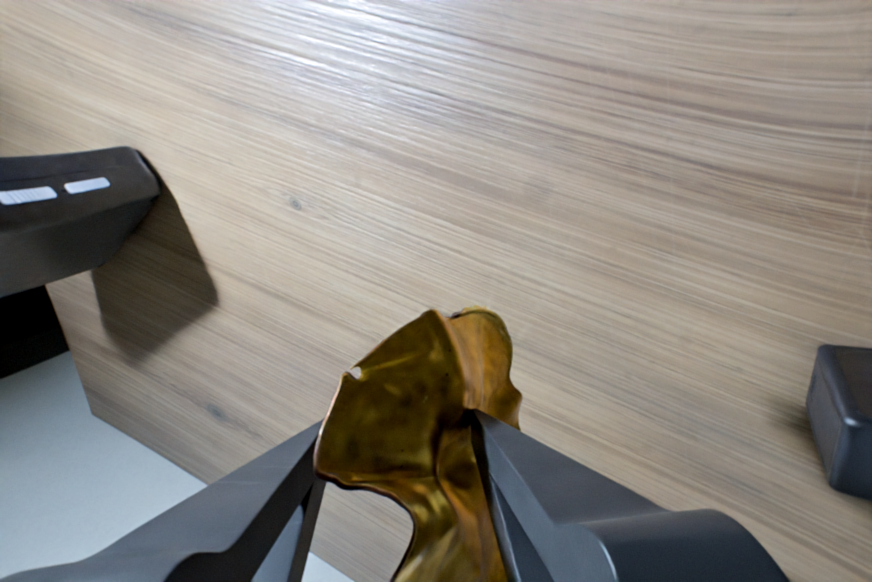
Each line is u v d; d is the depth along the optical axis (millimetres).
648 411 221
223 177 279
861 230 159
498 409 144
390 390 111
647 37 160
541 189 198
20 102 329
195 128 272
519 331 233
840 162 154
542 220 203
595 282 205
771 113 155
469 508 128
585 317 214
